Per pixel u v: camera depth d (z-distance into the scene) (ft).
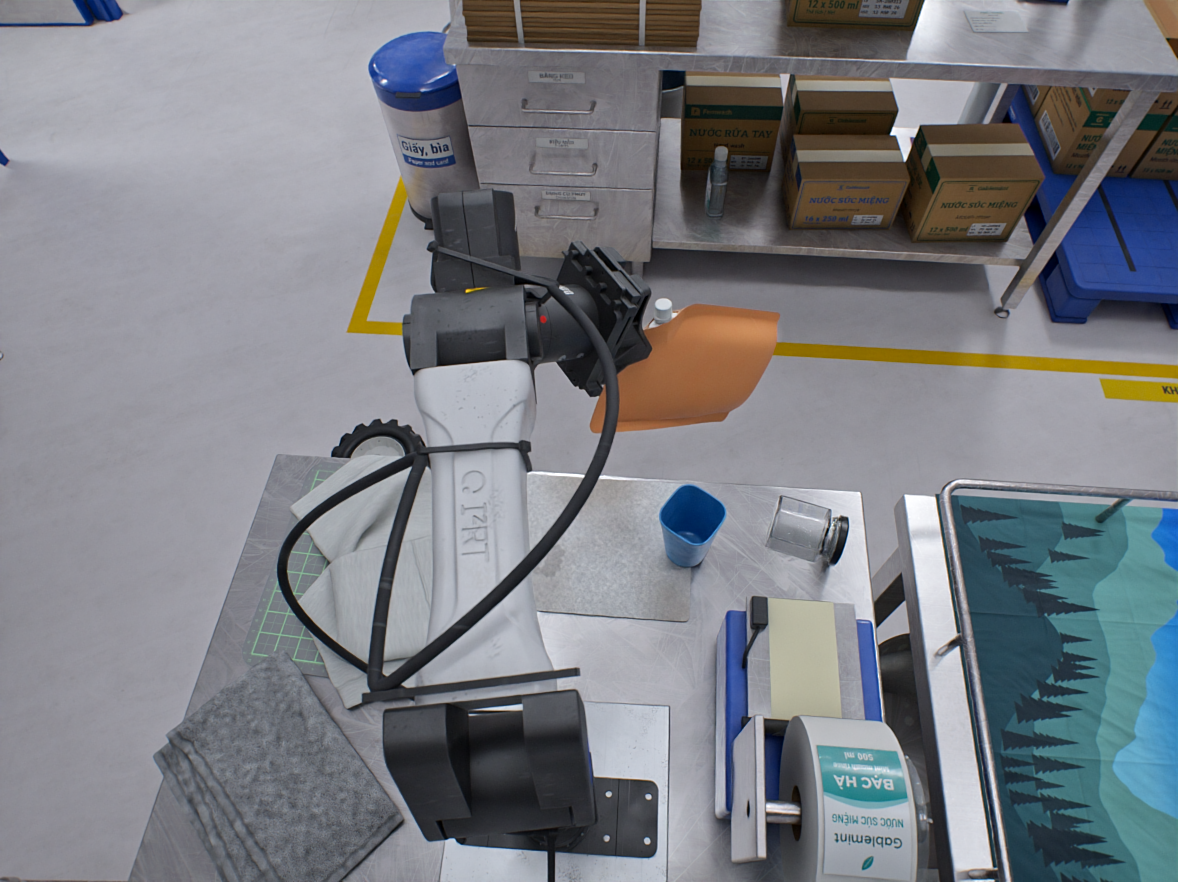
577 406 6.686
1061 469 6.232
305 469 3.153
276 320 7.312
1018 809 2.405
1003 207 6.387
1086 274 6.729
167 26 10.245
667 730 2.520
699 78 6.919
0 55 10.016
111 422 6.720
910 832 1.605
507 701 1.191
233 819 2.401
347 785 2.449
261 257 7.778
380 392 6.820
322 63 9.633
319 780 2.458
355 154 8.627
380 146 8.691
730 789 2.173
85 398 6.870
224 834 2.389
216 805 2.436
